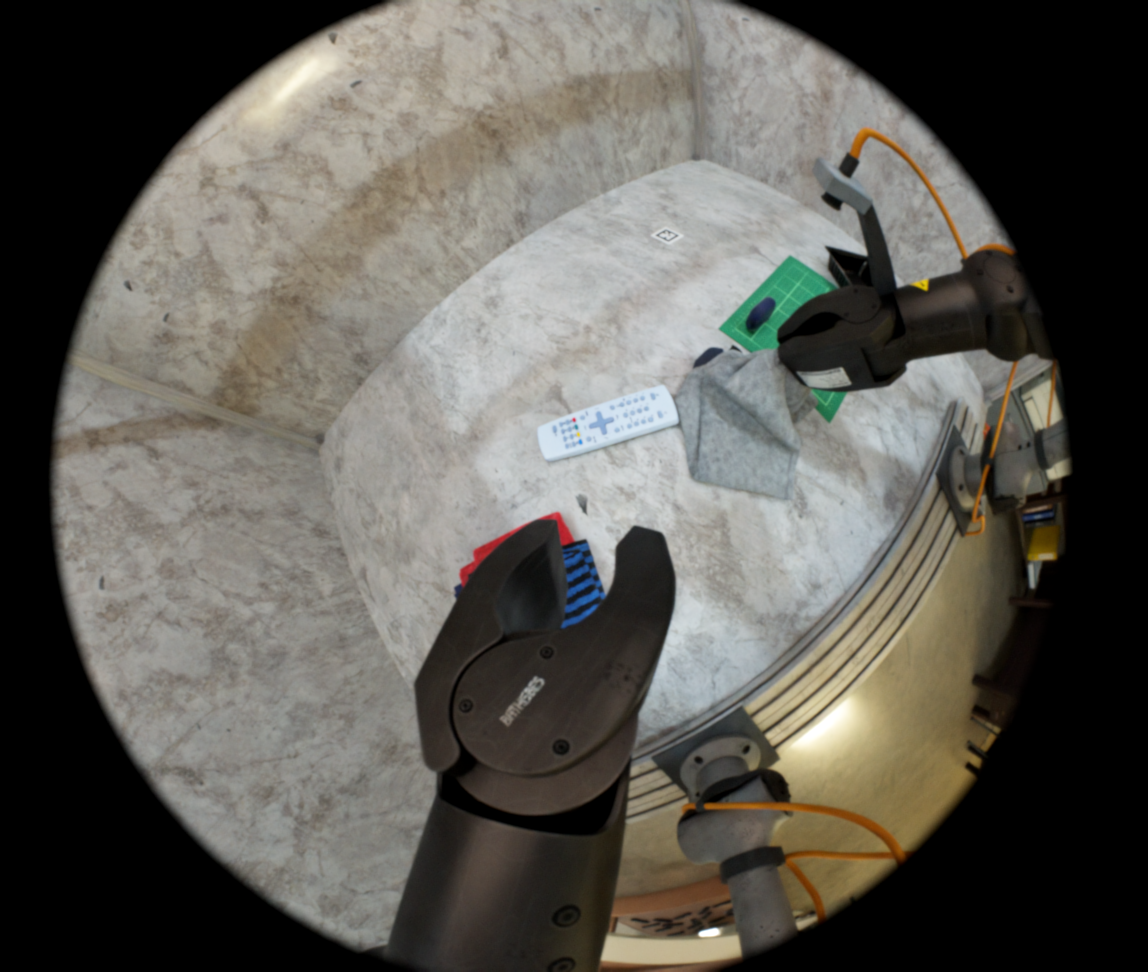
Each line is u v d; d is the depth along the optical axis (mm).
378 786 209
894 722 474
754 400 260
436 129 210
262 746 125
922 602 170
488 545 377
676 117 302
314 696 246
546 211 471
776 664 261
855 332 132
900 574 196
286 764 134
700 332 368
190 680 92
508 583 109
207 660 132
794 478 302
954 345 62
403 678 409
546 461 400
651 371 379
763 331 337
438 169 282
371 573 463
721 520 323
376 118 139
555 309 443
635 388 382
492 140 273
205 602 173
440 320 523
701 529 328
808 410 299
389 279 417
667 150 401
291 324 340
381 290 425
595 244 452
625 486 364
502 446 423
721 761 200
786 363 219
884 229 194
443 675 72
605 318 414
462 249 457
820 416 299
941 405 210
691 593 318
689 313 377
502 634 85
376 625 443
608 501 367
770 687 233
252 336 291
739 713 231
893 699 531
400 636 423
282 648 253
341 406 567
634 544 123
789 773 644
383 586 450
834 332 152
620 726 61
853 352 146
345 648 354
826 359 173
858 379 168
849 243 293
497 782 51
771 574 292
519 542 132
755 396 258
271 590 293
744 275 359
